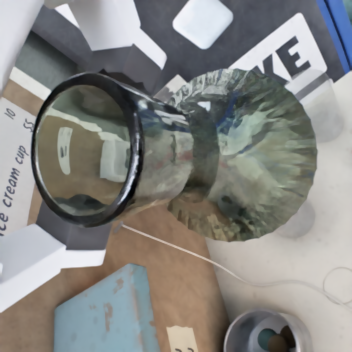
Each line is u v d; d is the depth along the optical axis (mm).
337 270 348
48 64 579
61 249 65
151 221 416
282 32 640
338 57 729
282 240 422
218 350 345
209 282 438
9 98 311
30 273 57
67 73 628
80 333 174
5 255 59
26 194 258
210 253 499
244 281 429
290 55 695
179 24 575
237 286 435
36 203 264
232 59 669
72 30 523
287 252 408
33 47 564
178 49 618
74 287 242
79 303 190
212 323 375
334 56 724
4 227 217
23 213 243
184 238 462
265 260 425
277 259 413
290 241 413
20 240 66
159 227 423
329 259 362
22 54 514
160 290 337
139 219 395
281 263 406
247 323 354
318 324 330
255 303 402
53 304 213
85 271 265
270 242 434
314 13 616
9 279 52
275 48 670
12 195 243
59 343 185
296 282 376
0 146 261
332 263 357
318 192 418
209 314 383
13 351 165
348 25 659
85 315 179
